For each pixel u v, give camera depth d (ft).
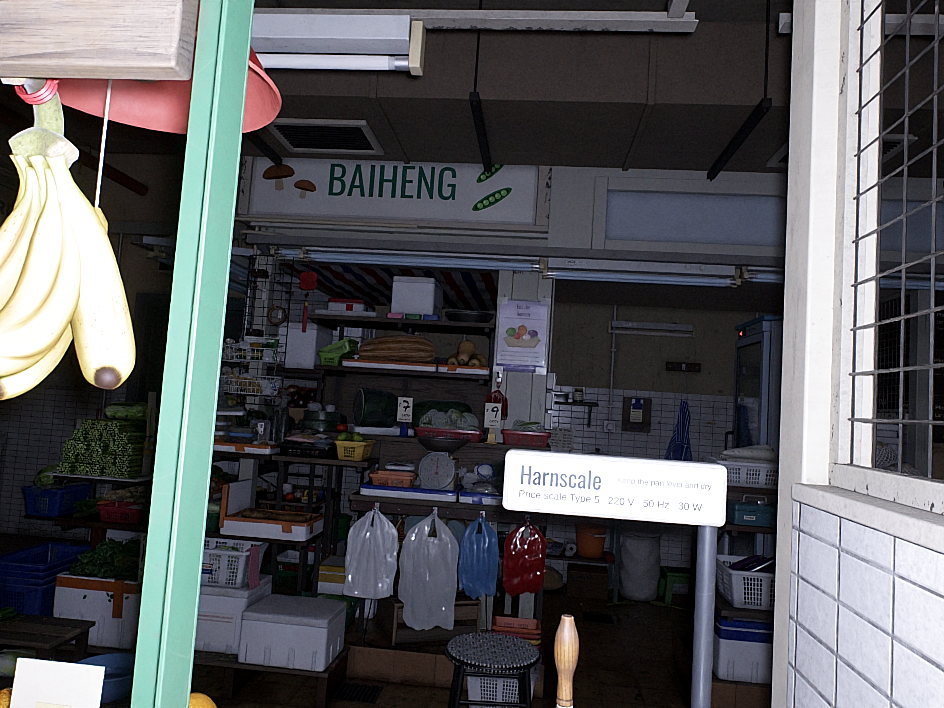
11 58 1.255
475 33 9.779
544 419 12.216
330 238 11.492
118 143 12.497
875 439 2.302
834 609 2.157
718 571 10.872
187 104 2.940
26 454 19.163
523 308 12.384
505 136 10.988
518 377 12.399
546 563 17.620
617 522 16.230
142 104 2.912
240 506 11.281
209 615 10.284
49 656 9.181
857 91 2.568
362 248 11.510
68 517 11.026
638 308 17.927
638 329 17.884
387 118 10.583
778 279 10.921
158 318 19.492
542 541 10.037
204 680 10.385
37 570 10.595
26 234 1.448
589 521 17.606
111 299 1.473
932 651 1.632
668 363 17.627
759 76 9.356
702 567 2.528
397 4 11.608
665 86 9.464
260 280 12.901
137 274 19.291
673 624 14.702
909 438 11.805
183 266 1.257
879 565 1.899
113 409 11.515
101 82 2.804
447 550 10.106
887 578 1.853
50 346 1.318
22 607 10.630
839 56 2.666
